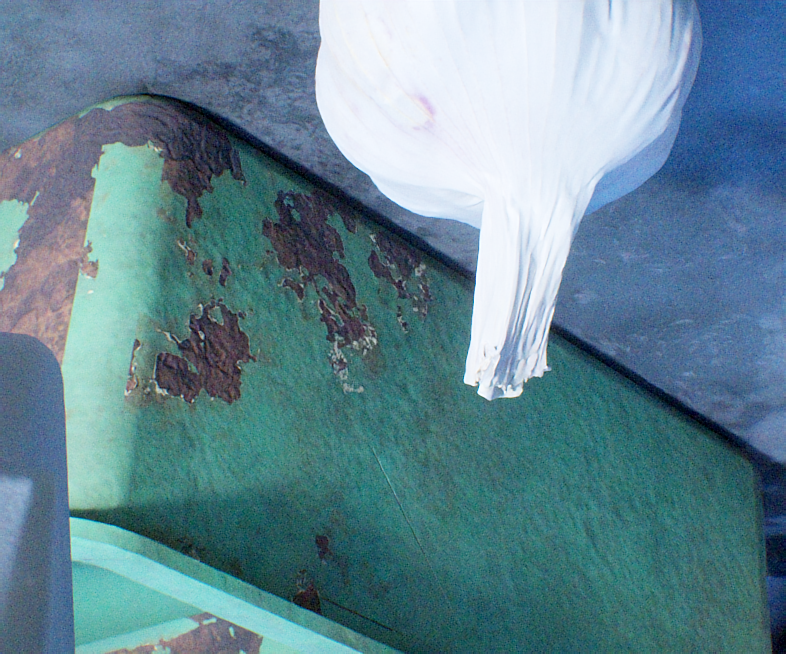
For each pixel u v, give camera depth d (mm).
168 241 373
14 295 378
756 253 420
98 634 635
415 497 401
